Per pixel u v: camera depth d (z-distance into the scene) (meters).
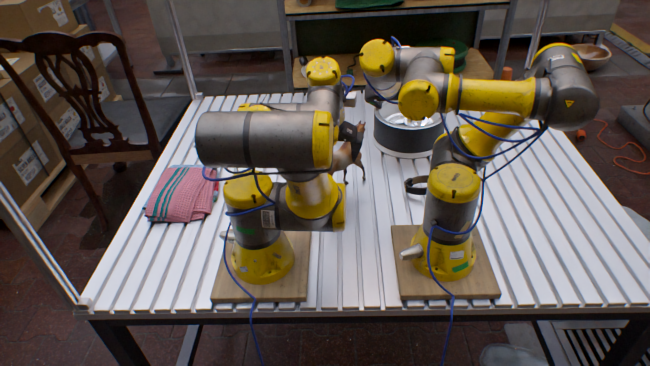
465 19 2.264
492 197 1.012
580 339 1.497
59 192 2.300
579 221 0.930
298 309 0.806
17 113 2.021
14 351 1.581
